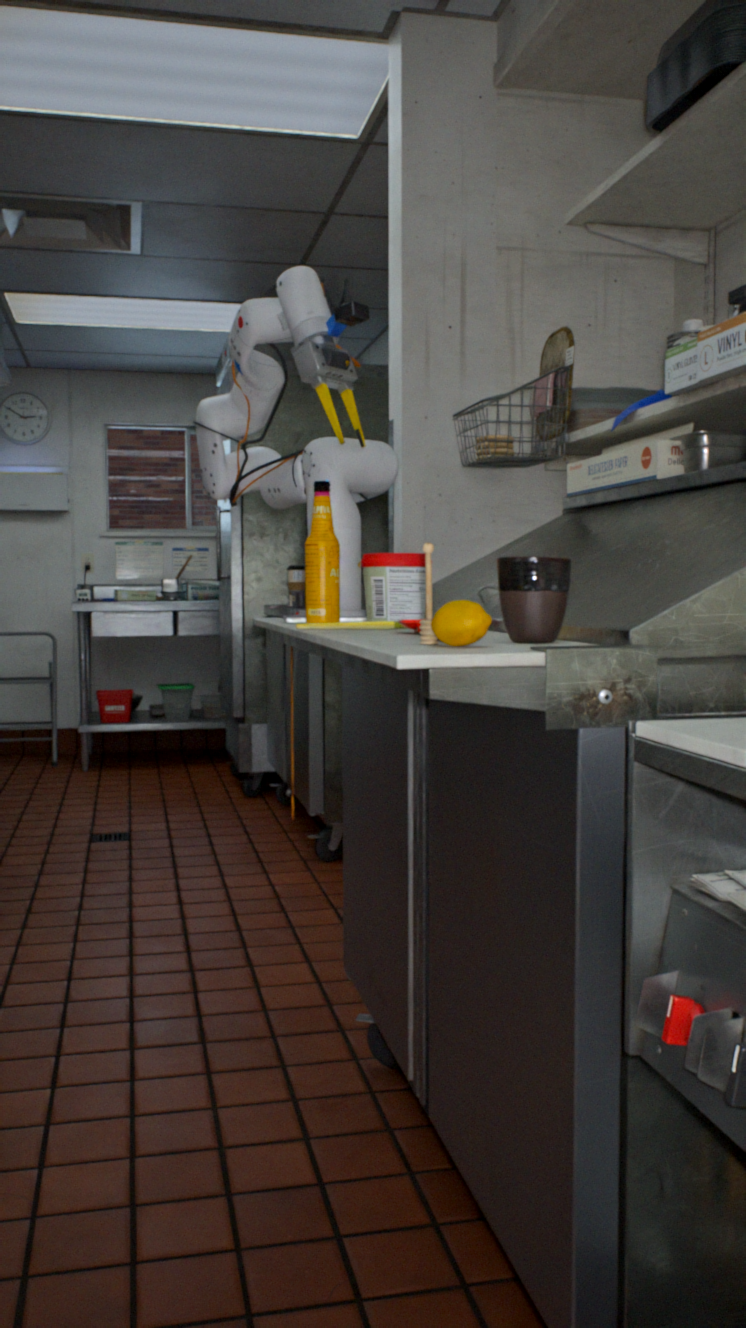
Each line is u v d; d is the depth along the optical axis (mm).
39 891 3573
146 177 3378
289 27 2486
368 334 5528
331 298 4828
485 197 2485
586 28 2217
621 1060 1111
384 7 2401
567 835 1096
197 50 2603
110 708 5929
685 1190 1118
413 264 2461
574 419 2459
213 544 6624
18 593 6410
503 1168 1306
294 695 4139
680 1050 902
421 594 1737
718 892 915
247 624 5033
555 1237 1147
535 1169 1201
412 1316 1490
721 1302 1135
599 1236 1105
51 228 3844
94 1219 1720
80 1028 2464
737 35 1668
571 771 1083
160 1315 1493
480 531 2535
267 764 5095
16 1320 1486
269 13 2425
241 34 2528
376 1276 1576
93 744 6547
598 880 1079
